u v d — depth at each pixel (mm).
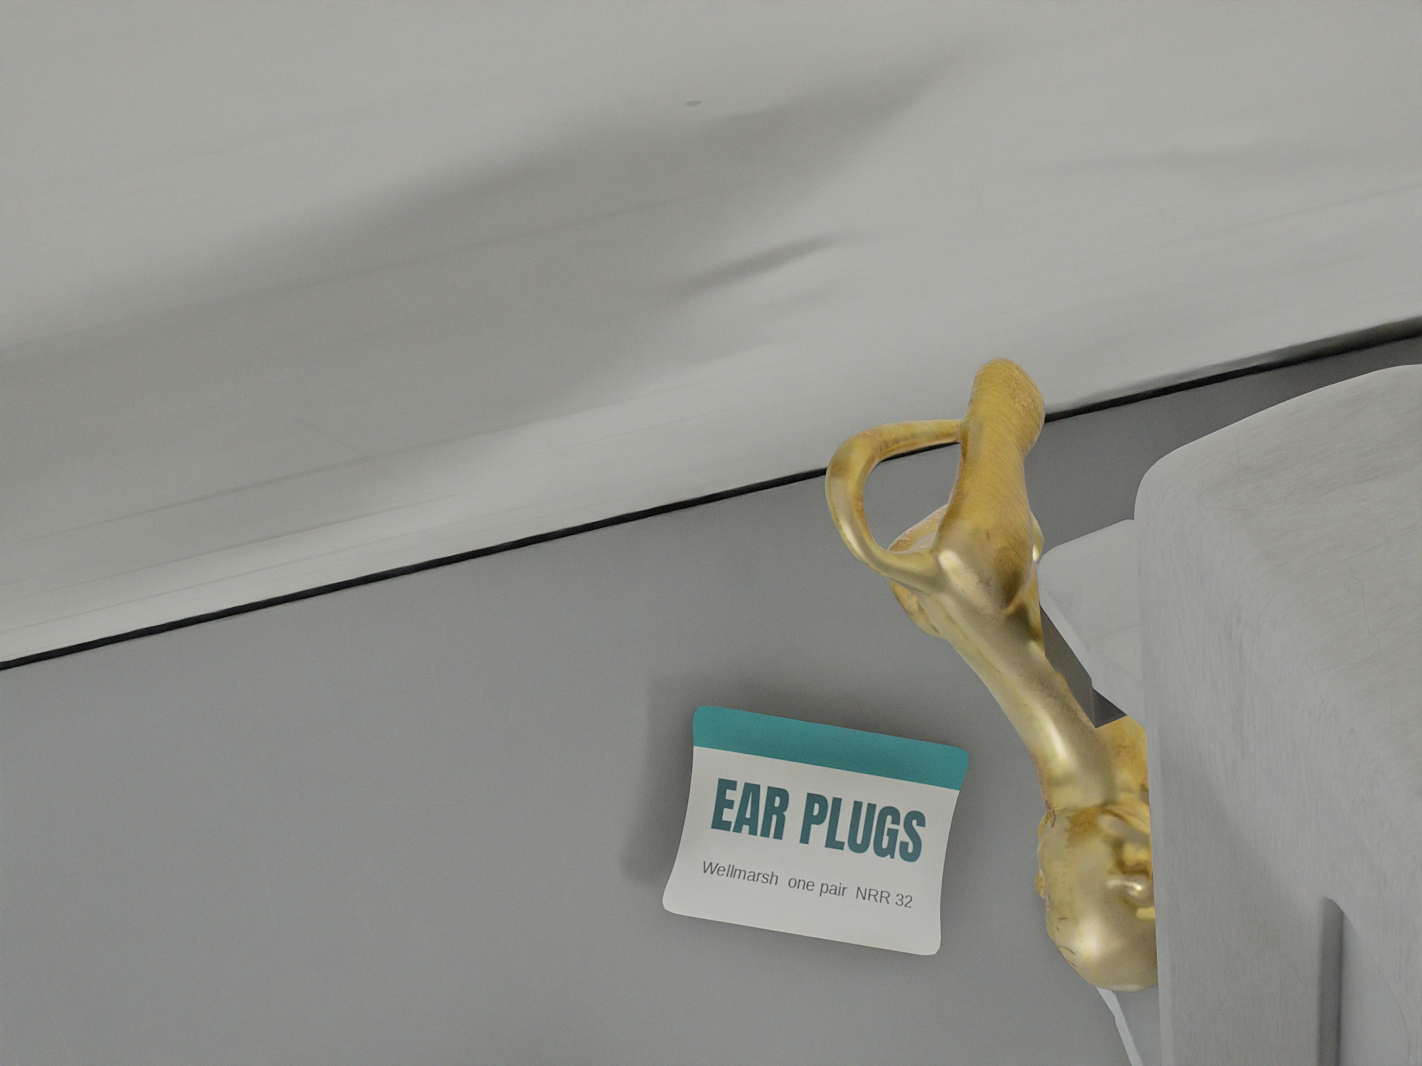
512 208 327
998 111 337
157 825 607
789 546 617
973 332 492
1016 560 354
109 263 308
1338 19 331
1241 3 313
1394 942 249
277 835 607
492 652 613
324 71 259
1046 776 366
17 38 231
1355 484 260
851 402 538
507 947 605
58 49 236
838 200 364
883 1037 605
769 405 517
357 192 304
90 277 311
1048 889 362
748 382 487
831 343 468
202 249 311
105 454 413
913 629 615
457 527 577
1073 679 348
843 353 481
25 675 610
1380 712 243
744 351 456
